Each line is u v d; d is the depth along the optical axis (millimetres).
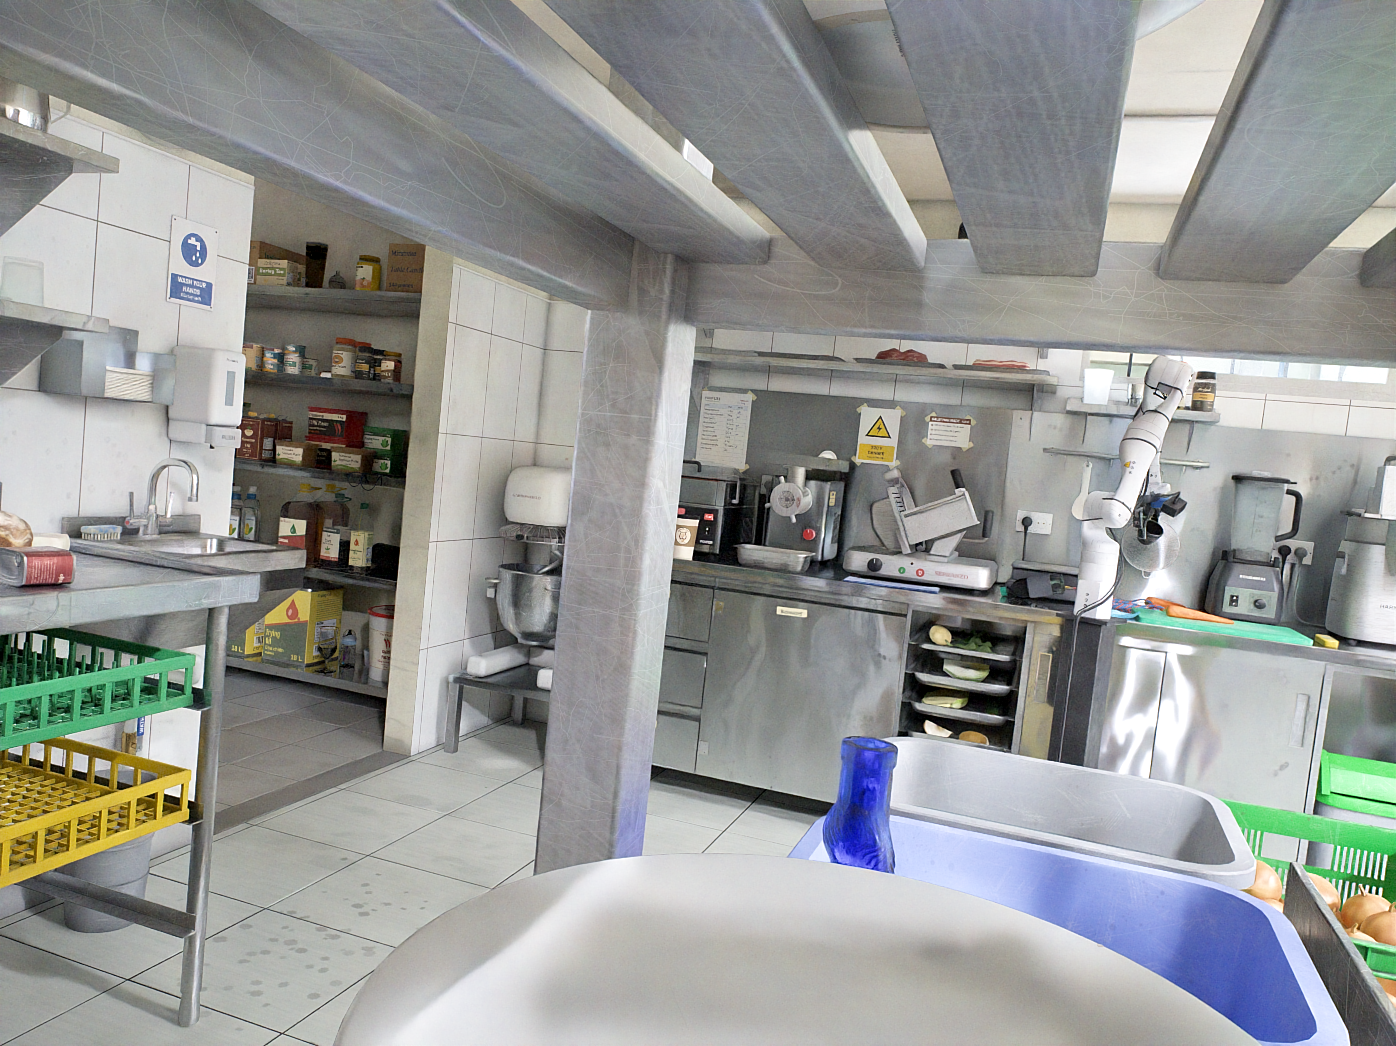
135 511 2571
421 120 302
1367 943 1289
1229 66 2454
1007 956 339
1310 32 185
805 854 845
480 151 333
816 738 3408
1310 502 3486
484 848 3058
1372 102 213
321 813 3199
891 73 286
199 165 2624
